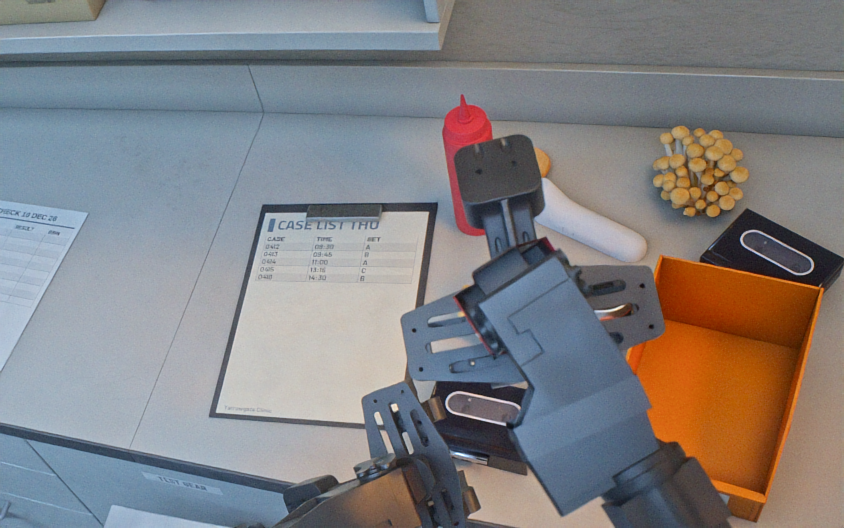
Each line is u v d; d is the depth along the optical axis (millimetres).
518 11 1115
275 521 1246
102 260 1368
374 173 1278
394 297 1160
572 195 1151
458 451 1006
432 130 1282
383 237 1213
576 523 949
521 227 567
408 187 1246
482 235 1168
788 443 911
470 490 836
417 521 711
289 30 882
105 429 1214
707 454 931
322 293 1201
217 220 1332
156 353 1249
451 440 1011
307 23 878
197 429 1167
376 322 1151
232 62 1357
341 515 700
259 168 1356
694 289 960
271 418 1135
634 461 459
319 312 1187
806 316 906
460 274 1150
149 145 1459
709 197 1034
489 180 571
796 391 829
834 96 1018
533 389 484
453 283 1147
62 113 1573
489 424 1005
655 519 460
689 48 1063
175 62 1400
